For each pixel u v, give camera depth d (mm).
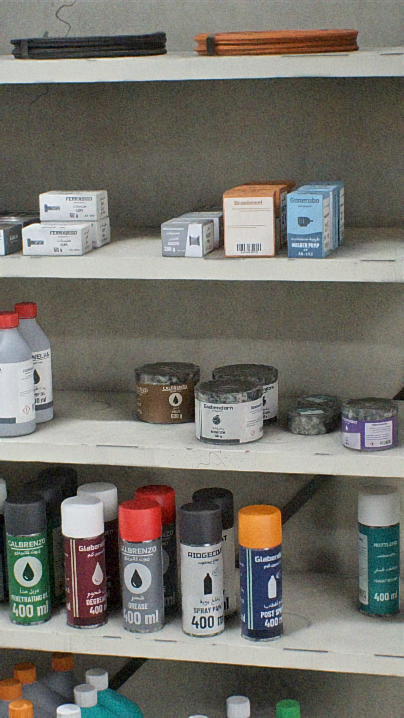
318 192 2292
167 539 2540
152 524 2460
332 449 2358
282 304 2661
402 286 2606
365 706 2773
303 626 2498
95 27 2640
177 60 2268
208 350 2709
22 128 2707
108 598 2582
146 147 2662
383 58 2199
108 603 2584
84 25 2644
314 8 2548
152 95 2641
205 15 2593
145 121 2653
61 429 2515
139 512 2450
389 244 2400
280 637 2455
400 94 2544
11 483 2848
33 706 2677
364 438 2335
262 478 2733
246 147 2621
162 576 2497
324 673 2779
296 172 2610
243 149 2623
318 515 2722
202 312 2697
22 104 2698
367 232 2531
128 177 2680
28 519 2499
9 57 2538
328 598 2612
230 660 2440
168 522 2536
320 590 2648
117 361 2752
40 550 2519
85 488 2569
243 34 2291
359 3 2530
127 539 2464
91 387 2773
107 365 2758
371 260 2262
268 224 2299
